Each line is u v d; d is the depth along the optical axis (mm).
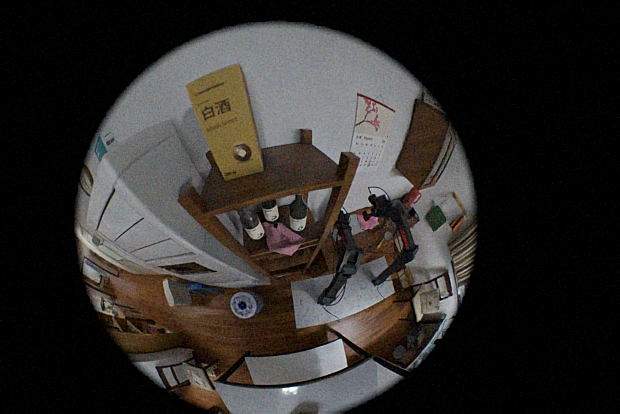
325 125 348
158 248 269
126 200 98
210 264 423
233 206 235
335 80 173
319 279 693
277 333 1048
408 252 287
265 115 297
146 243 230
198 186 375
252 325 1133
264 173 279
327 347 705
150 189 154
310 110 294
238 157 240
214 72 67
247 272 711
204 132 170
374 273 623
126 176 83
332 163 279
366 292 565
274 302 1303
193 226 312
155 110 123
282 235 563
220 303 1326
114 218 107
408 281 853
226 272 559
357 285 612
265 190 240
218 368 644
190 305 1284
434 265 487
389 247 1401
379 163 528
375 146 419
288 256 852
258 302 1013
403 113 189
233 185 269
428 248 640
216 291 1278
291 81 194
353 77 139
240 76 89
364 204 910
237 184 269
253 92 217
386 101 180
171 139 205
